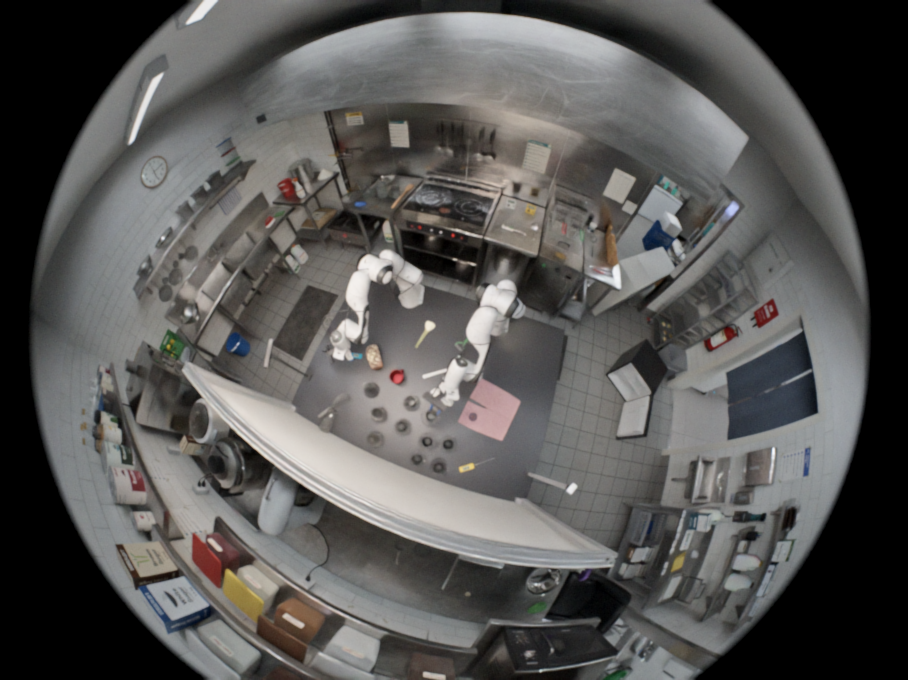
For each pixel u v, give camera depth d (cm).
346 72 68.0
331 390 149.5
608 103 53.5
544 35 37.2
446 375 114.1
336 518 98.4
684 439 190.1
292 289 270.5
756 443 65.8
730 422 115.2
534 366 159.8
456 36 47.2
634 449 192.7
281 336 240.4
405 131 178.5
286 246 281.1
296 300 263.3
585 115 63.8
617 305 269.6
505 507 103.2
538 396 150.9
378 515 46.8
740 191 72.3
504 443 138.1
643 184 136.5
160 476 50.2
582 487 180.6
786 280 54.4
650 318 263.4
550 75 53.7
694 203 266.6
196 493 67.3
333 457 86.8
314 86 74.9
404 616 67.2
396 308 177.1
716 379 171.2
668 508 129.3
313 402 145.2
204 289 168.1
